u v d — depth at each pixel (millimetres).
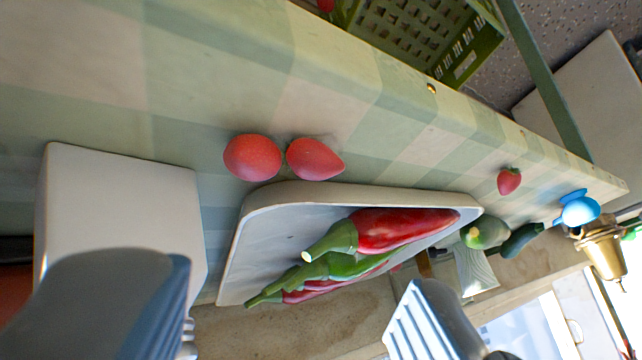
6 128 96
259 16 97
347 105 134
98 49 83
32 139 102
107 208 109
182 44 89
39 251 103
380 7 750
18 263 144
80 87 91
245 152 115
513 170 261
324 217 240
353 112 139
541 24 1135
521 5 1028
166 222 123
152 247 116
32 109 93
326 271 271
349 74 120
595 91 1259
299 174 140
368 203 194
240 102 114
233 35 91
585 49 1277
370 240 219
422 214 258
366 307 583
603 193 546
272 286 297
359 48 130
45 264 93
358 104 135
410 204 221
